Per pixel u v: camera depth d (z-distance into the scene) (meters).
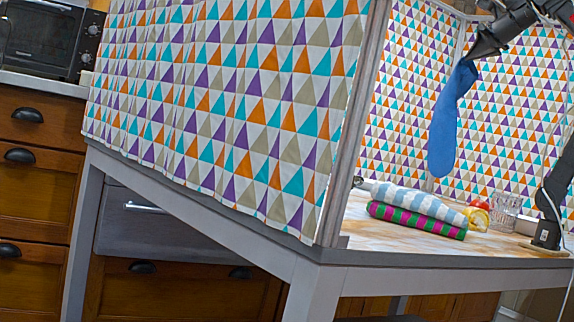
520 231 1.454
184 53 1.095
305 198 0.747
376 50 0.715
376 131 2.152
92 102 1.467
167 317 2.003
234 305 2.158
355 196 1.500
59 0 1.820
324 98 0.749
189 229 1.959
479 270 0.946
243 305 2.182
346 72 0.703
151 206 1.865
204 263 2.041
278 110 0.827
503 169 2.085
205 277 2.053
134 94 1.233
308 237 0.713
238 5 0.957
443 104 1.325
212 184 0.941
